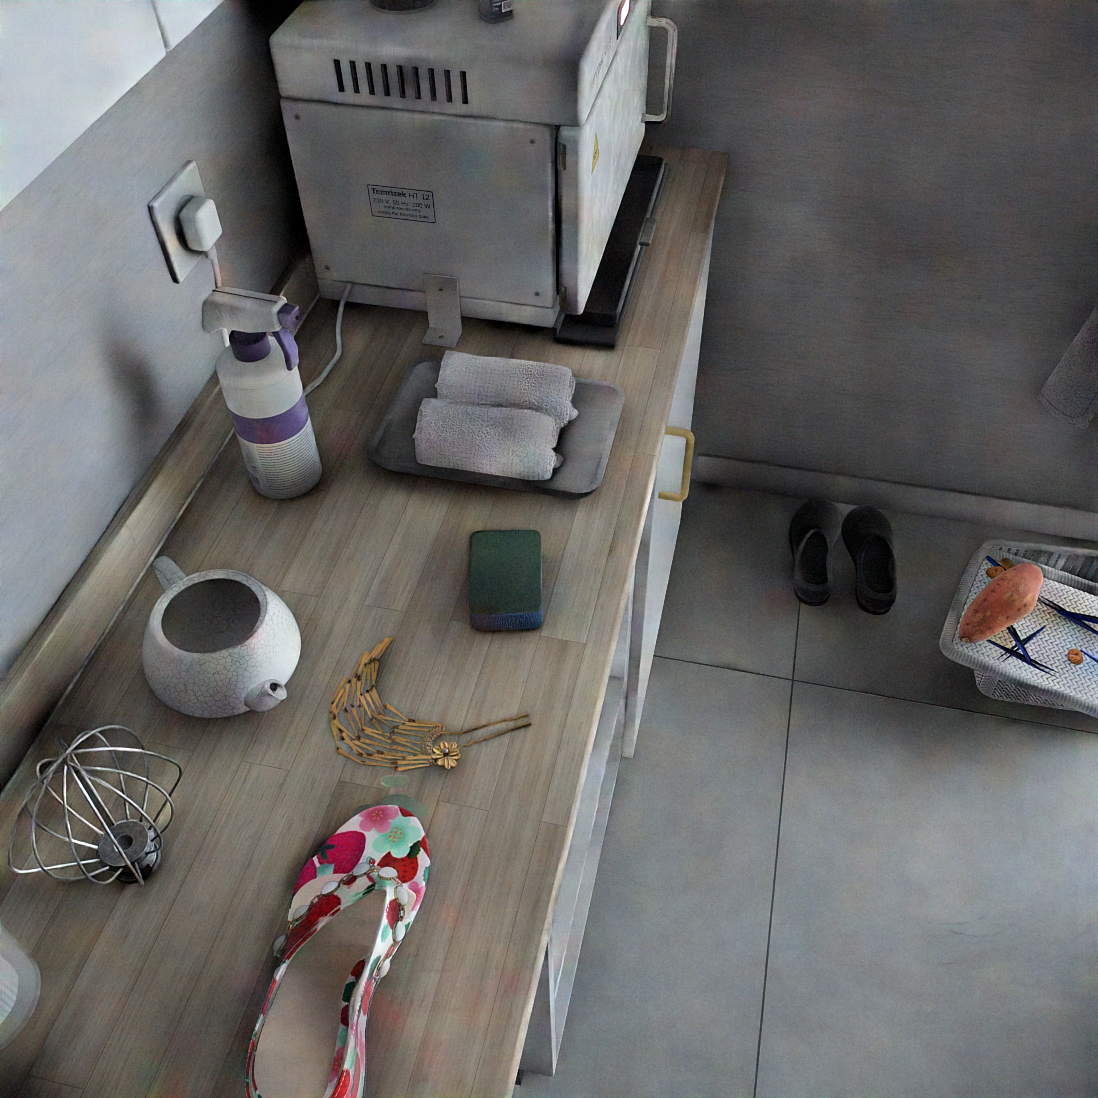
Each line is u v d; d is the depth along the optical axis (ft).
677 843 5.759
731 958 5.344
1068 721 6.250
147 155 3.073
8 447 2.686
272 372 3.144
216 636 3.090
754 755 6.117
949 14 5.019
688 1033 5.107
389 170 3.636
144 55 1.238
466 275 3.889
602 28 3.428
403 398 3.759
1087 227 5.631
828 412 6.918
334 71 3.412
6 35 1.019
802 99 5.465
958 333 6.274
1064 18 4.925
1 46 1.015
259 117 3.684
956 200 5.680
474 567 3.152
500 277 3.863
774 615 6.794
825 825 5.822
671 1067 5.006
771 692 6.404
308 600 3.209
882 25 5.120
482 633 3.120
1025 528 7.236
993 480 7.032
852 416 6.899
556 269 3.831
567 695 2.973
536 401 3.571
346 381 3.895
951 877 5.617
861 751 6.128
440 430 3.440
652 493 4.192
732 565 7.078
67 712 2.950
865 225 5.900
